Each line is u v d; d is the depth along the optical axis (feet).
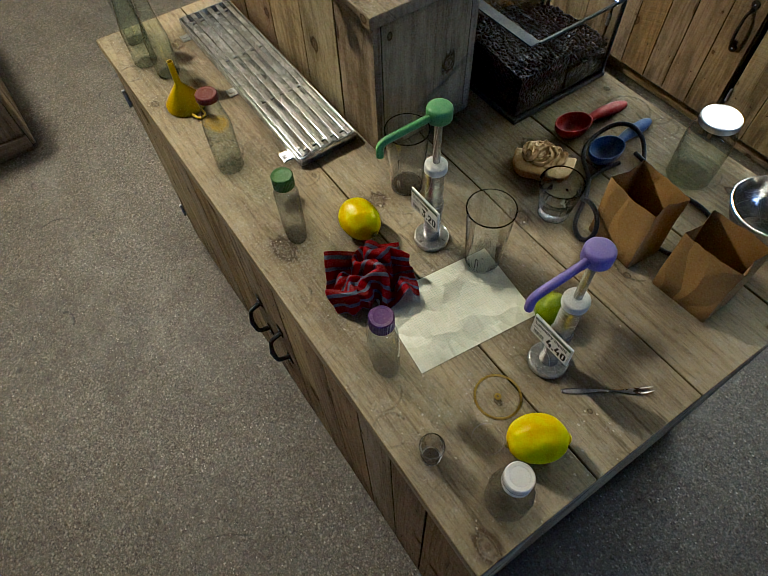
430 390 3.205
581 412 3.114
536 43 3.784
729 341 3.310
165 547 5.596
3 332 6.914
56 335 6.869
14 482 5.976
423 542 3.911
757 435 5.991
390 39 3.491
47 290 7.211
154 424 6.248
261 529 5.650
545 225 3.790
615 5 3.994
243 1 4.936
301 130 4.311
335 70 4.069
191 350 6.706
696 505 5.650
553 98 4.370
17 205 7.964
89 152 8.466
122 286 7.208
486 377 3.233
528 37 3.819
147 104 4.534
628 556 5.430
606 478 4.442
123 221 7.761
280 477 5.906
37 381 6.563
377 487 4.565
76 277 7.301
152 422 6.261
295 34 4.355
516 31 3.857
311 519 5.683
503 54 4.098
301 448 6.056
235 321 6.892
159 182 8.116
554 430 2.836
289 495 5.809
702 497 5.687
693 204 3.824
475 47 4.244
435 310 3.472
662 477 5.795
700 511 5.621
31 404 6.419
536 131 4.250
